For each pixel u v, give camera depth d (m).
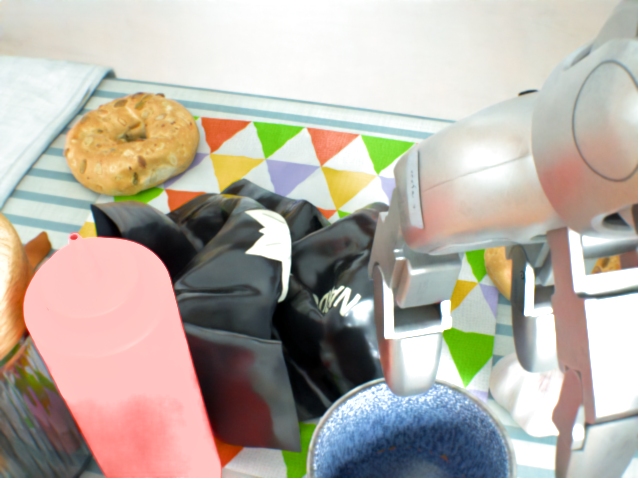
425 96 0.854
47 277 0.316
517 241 0.263
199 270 0.458
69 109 0.637
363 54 0.833
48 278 0.315
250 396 0.415
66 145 0.581
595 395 0.241
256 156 0.603
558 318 0.258
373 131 0.620
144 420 0.348
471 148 0.250
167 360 0.334
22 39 0.911
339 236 0.489
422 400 0.407
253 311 0.443
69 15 0.874
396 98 0.863
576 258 0.246
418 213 0.277
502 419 0.466
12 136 0.619
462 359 0.491
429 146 0.267
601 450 0.260
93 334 0.312
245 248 0.465
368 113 0.634
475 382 0.480
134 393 0.331
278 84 0.883
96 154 0.567
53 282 0.314
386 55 0.828
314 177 0.588
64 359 0.310
